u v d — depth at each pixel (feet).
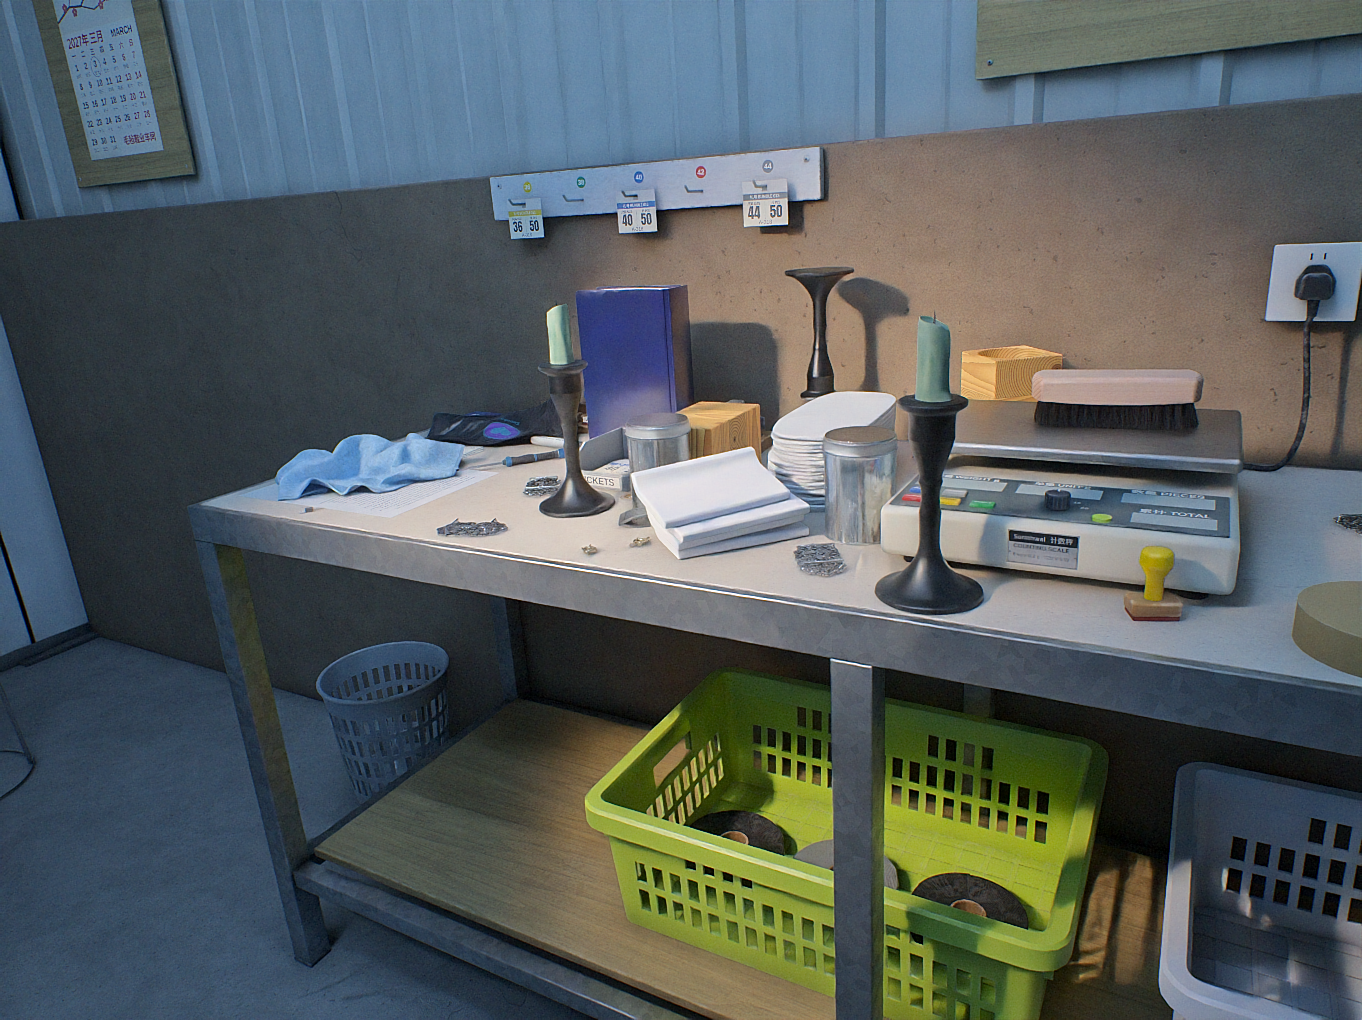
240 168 6.852
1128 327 3.883
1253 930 3.852
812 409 3.896
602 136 5.322
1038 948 3.035
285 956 4.957
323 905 5.314
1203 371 3.796
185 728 7.339
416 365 5.948
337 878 4.620
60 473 8.563
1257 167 3.506
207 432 7.261
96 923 5.289
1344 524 3.024
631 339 4.353
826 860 4.298
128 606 8.687
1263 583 2.660
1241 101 3.839
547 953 4.863
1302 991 3.556
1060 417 3.235
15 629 8.601
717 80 4.894
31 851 5.960
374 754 6.593
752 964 3.841
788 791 4.934
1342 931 3.759
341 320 6.159
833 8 4.506
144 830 6.098
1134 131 3.664
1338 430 3.631
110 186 7.667
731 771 5.045
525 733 5.717
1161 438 3.034
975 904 3.977
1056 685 2.419
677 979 3.820
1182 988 2.848
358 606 6.989
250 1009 4.632
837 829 2.909
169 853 5.853
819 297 4.161
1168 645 2.344
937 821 4.542
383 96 6.005
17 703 7.923
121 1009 4.683
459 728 6.837
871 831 2.849
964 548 2.807
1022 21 4.068
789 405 4.750
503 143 5.664
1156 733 4.336
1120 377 3.133
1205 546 2.478
